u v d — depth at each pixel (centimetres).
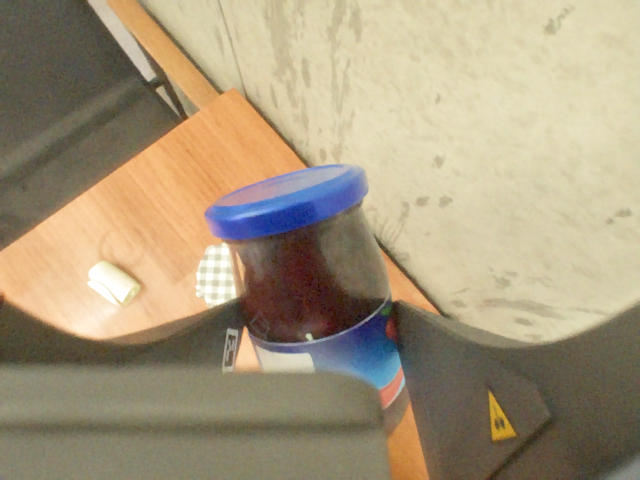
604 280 19.4
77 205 45.4
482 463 7.3
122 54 79.8
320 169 14.4
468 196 24.2
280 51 32.6
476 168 21.6
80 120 82.9
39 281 43.4
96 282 41.1
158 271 43.9
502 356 6.6
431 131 22.7
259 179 46.7
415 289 44.3
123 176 46.3
